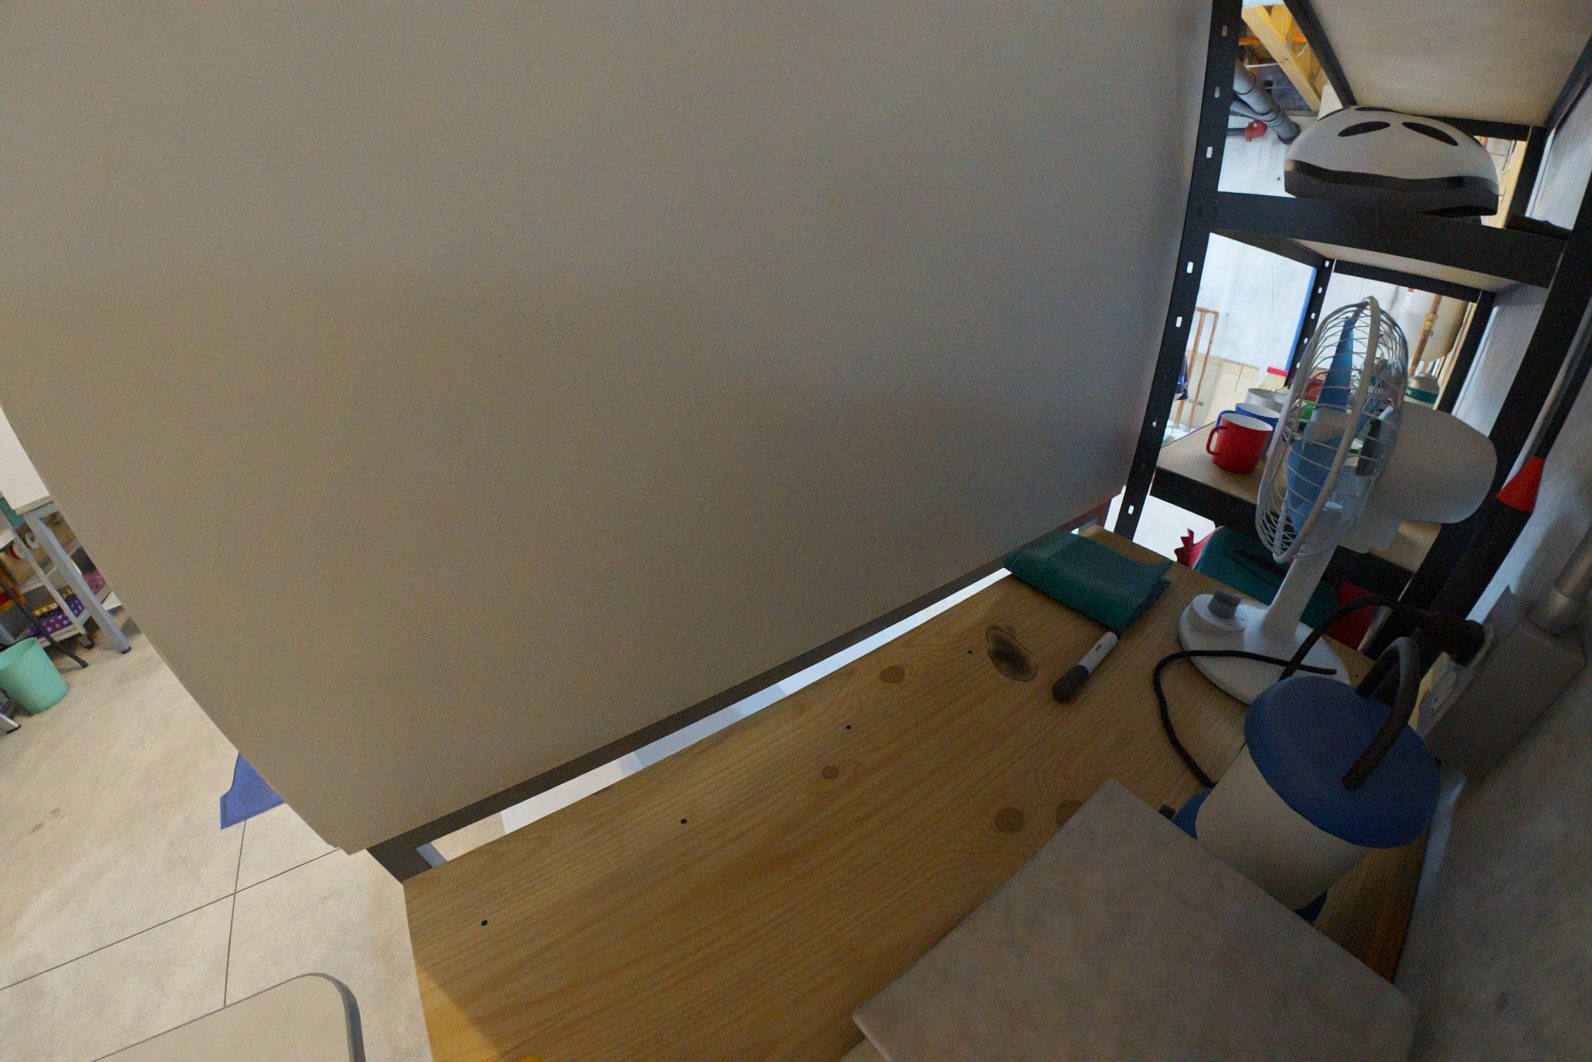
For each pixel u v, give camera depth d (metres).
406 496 0.298
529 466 0.336
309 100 0.178
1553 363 0.312
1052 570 0.650
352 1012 0.315
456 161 0.231
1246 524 0.664
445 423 0.294
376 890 1.054
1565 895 0.110
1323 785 0.193
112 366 0.174
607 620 0.426
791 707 0.519
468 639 0.363
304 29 0.160
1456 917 0.168
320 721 0.318
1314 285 1.154
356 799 0.357
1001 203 0.451
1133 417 0.802
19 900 0.813
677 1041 0.279
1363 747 0.198
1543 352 0.317
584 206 0.280
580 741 0.465
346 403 0.256
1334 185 0.443
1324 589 0.637
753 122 0.306
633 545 0.409
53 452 0.169
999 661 0.558
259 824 1.162
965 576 0.736
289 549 0.267
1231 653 0.503
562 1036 0.277
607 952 0.326
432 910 0.340
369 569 0.302
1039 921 0.177
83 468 0.181
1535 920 0.118
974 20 0.342
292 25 0.156
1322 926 0.275
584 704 0.449
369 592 0.307
